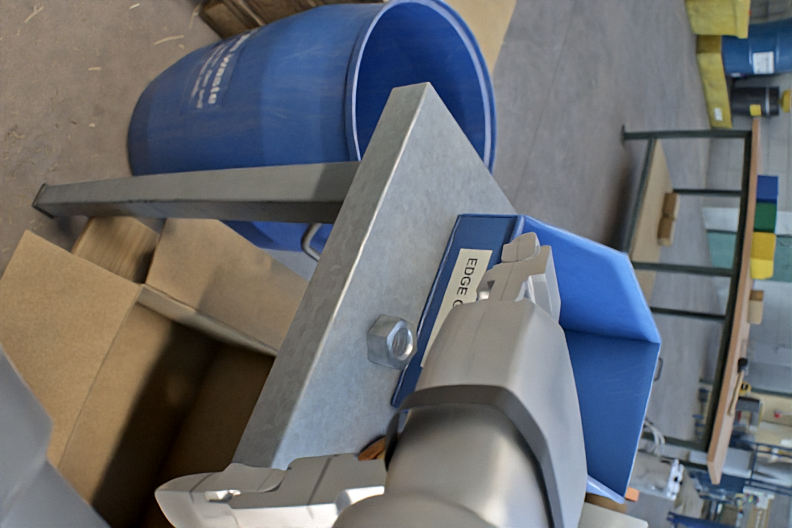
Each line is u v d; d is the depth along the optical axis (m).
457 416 0.135
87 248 0.803
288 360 0.309
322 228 0.781
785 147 5.773
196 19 1.095
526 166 2.361
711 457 2.302
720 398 2.394
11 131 0.840
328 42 0.689
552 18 2.442
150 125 0.915
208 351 0.984
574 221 2.876
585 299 0.454
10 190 0.853
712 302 7.638
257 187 0.490
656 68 4.022
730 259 6.757
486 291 0.203
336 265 0.323
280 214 0.492
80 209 0.778
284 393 0.299
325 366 0.304
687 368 6.360
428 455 0.131
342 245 0.328
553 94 2.513
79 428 0.809
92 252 0.810
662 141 4.288
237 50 0.798
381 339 0.322
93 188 0.734
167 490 0.178
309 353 0.302
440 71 0.925
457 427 0.133
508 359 0.143
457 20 0.806
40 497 0.075
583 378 0.510
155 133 0.905
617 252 0.364
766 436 8.557
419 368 0.354
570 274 0.419
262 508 0.153
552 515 0.135
